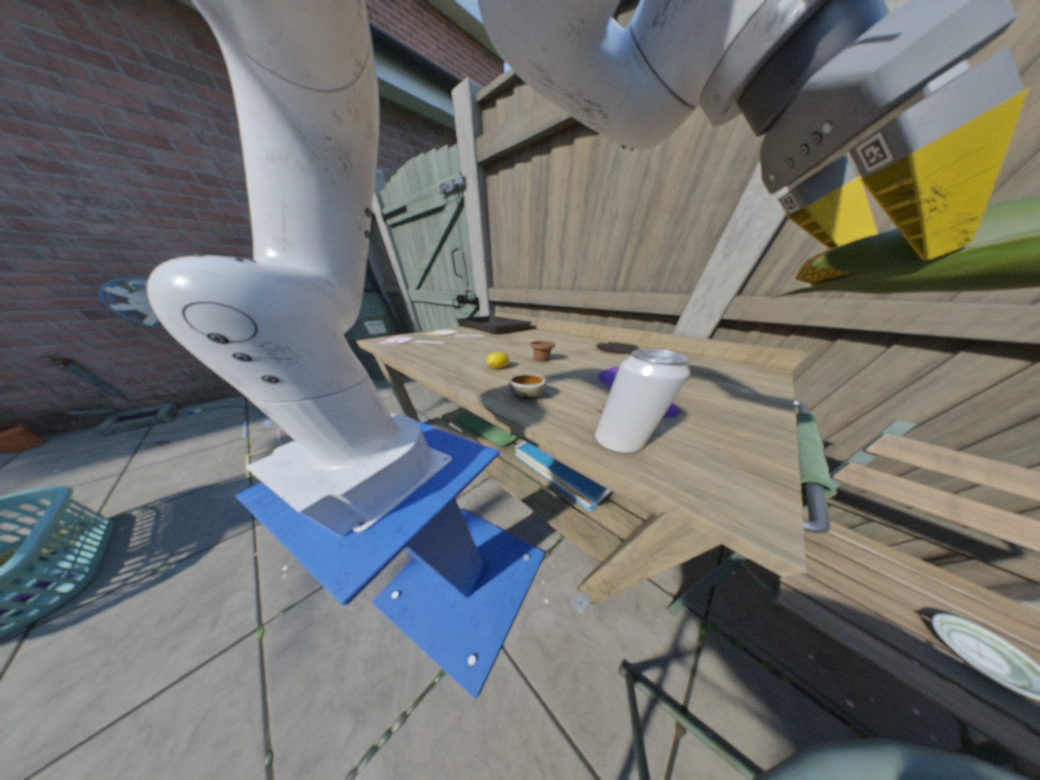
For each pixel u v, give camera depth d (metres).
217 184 1.384
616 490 0.337
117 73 1.078
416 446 0.249
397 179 1.289
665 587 0.736
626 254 0.762
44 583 0.723
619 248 0.771
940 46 0.091
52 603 0.665
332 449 0.200
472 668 0.572
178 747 0.479
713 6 0.122
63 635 0.628
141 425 1.495
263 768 0.459
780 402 0.437
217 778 0.450
